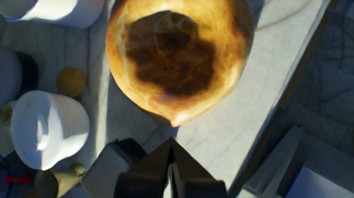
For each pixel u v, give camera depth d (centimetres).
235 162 40.5
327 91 108.3
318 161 96.4
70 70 48.8
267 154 118.2
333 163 94.4
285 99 97.9
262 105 38.9
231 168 40.8
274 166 54.3
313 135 110.6
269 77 38.4
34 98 44.5
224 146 41.2
